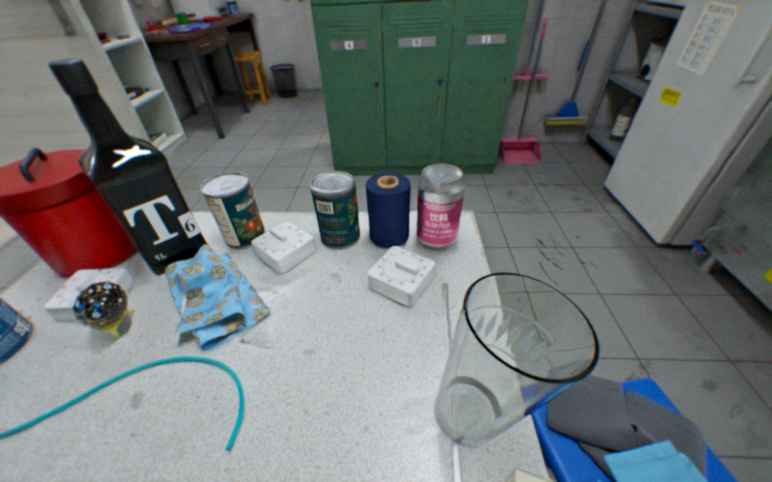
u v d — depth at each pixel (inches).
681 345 46.58
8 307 15.51
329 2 63.18
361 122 77.92
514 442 11.90
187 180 90.10
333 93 73.98
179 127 106.77
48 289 18.83
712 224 56.90
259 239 19.70
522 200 75.82
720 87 48.39
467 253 19.63
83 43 50.51
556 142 97.30
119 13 87.12
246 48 140.76
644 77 76.95
